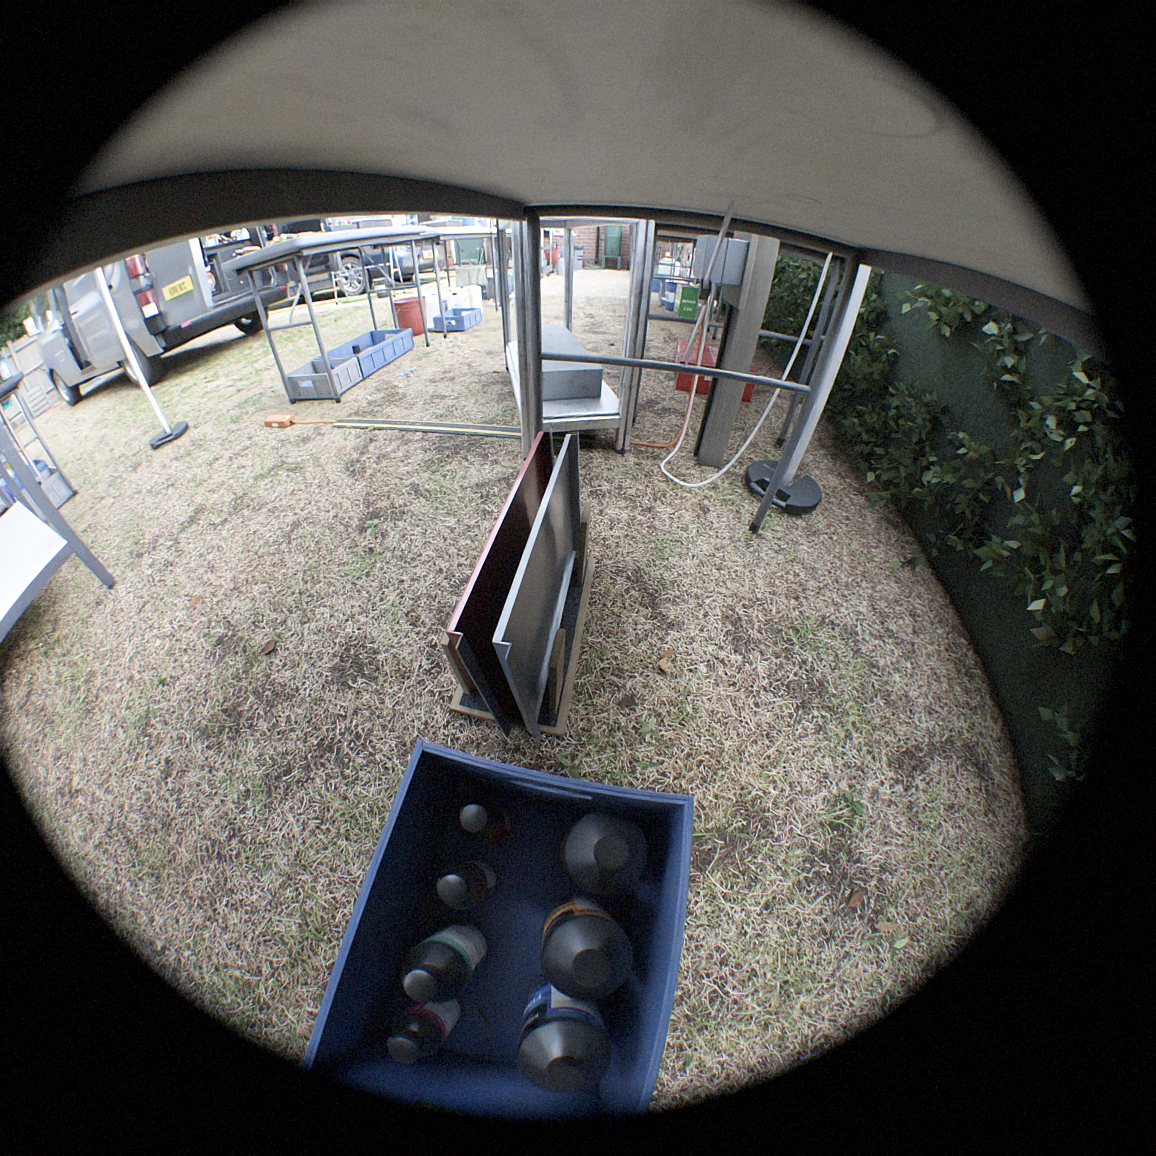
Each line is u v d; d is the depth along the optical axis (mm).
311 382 1576
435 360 2008
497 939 329
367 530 932
